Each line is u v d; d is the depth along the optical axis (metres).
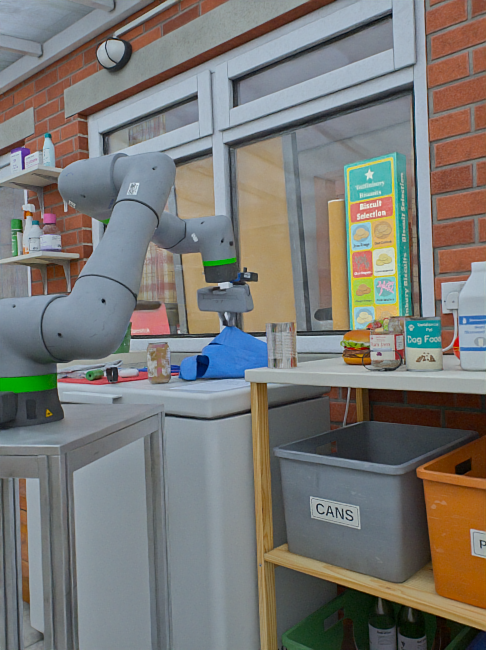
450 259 1.632
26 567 2.065
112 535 1.629
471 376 1.065
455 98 1.612
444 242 1.642
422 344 1.186
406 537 1.242
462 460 1.339
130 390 1.558
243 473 1.440
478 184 1.577
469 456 1.371
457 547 1.140
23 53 2.881
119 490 1.603
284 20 2.030
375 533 1.253
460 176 1.608
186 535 1.426
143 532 1.538
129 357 2.316
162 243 1.697
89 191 1.341
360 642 1.669
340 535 1.314
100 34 2.684
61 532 0.930
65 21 2.884
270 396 1.527
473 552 1.119
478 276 1.163
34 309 1.115
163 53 2.401
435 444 1.605
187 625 1.432
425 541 1.312
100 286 1.104
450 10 1.616
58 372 1.933
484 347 1.143
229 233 1.713
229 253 1.717
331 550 1.333
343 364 1.456
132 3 2.452
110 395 1.586
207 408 1.364
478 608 1.119
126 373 1.844
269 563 1.431
